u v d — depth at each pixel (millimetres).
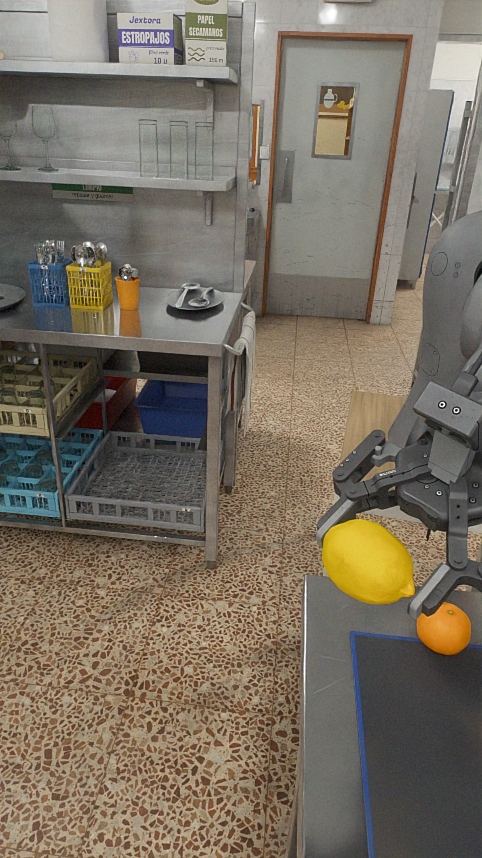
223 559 2095
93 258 1807
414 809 504
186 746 1453
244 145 1901
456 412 353
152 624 1807
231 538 2205
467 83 7042
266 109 4189
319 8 3877
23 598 1885
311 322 4809
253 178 7807
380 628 694
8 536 2166
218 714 1536
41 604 1865
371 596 370
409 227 5738
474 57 6914
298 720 1529
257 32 3978
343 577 378
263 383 3591
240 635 1781
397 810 503
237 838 1268
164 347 1632
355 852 475
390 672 633
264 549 2154
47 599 1885
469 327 507
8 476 2093
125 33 1658
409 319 5001
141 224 2063
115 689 1593
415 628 696
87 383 2185
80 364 2447
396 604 730
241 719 1526
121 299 1856
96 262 1899
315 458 2778
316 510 2392
